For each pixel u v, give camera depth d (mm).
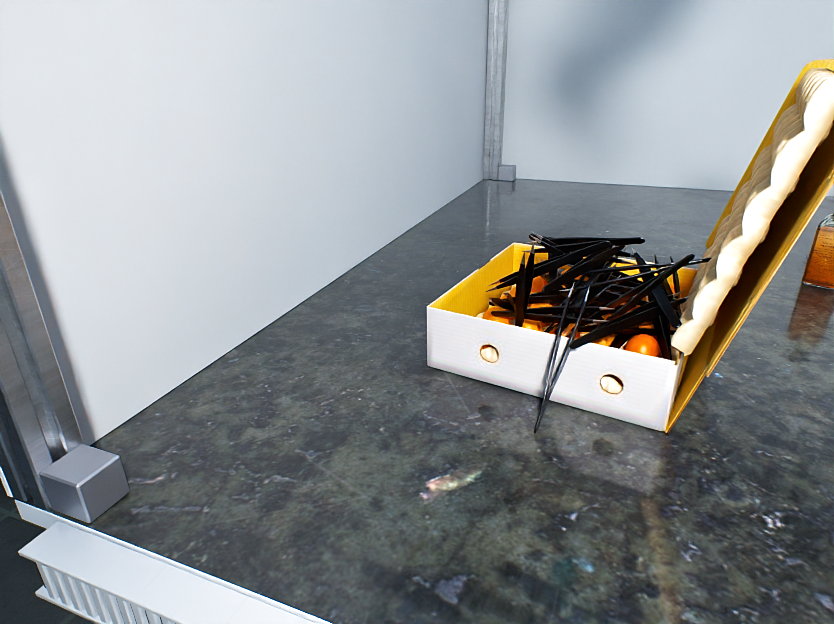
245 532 395
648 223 1080
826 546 376
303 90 698
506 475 443
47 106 414
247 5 588
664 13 1228
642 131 1333
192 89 536
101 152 458
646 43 1262
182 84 524
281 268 708
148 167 502
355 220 870
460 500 419
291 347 646
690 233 1015
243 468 457
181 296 560
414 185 1066
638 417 496
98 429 493
